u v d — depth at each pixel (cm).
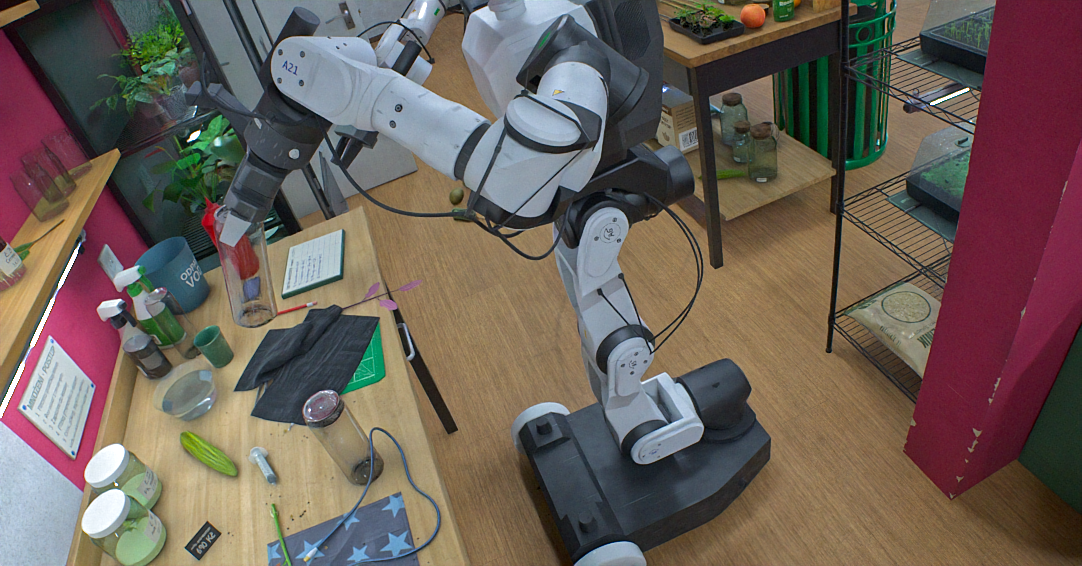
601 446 184.2
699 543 171.0
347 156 130.3
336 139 357.2
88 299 133.3
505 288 278.1
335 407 91.0
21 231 113.7
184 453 115.4
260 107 69.7
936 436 156.7
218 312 150.5
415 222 338.4
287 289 147.7
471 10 117.9
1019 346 122.5
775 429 192.8
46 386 106.1
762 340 221.5
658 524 162.9
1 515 84.9
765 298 236.5
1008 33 95.4
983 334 127.9
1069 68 88.2
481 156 63.4
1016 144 102.6
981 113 107.3
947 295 135.0
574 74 76.4
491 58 97.1
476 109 434.6
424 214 71.0
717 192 234.1
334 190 317.0
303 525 97.0
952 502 158.7
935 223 157.2
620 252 278.2
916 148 285.6
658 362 225.9
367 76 63.7
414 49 128.8
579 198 119.6
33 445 97.4
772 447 188.3
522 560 180.0
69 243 103.7
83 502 102.7
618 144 111.3
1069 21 85.5
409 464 102.0
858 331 193.1
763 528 169.3
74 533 97.4
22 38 136.5
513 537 186.6
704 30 204.1
